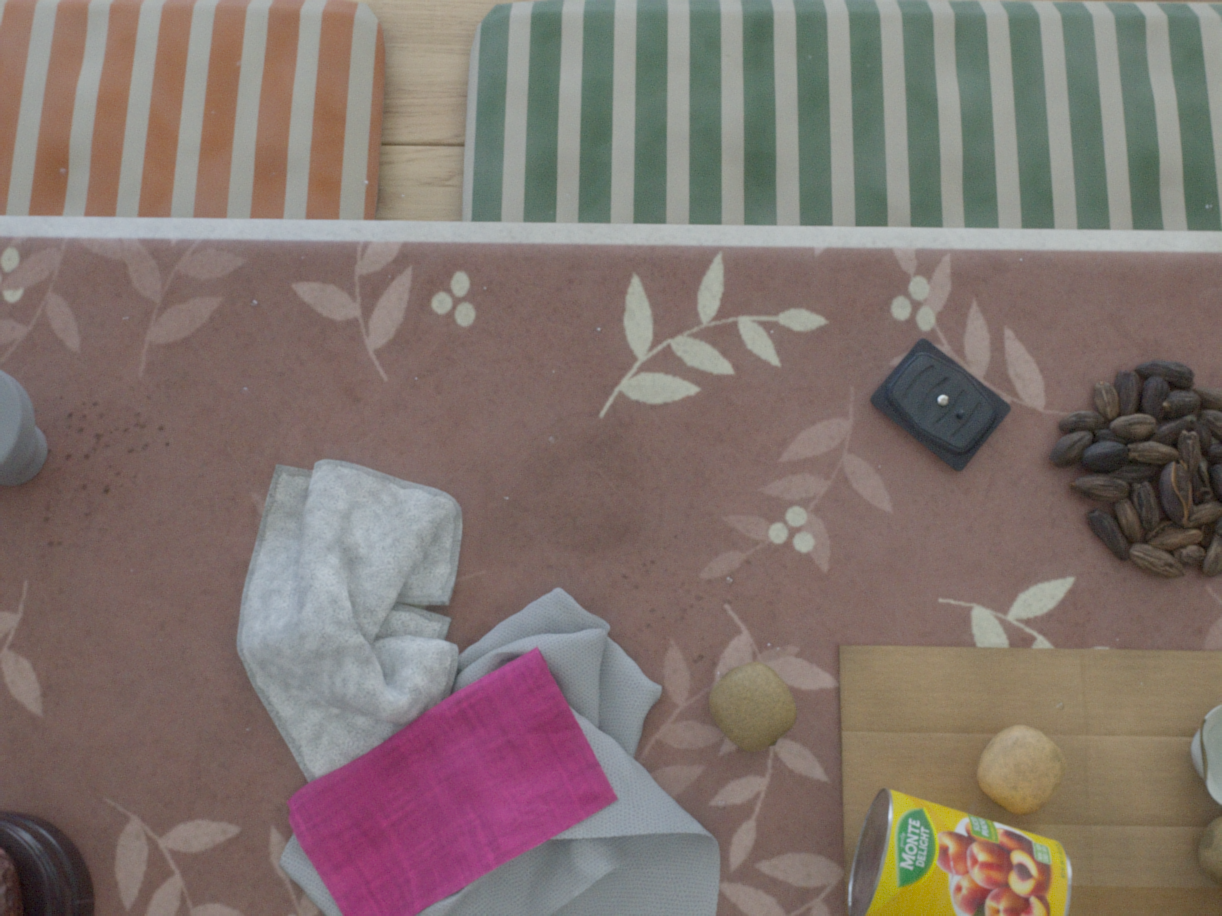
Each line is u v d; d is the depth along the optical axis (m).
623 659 0.749
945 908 0.652
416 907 0.711
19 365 0.803
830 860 0.731
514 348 0.803
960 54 1.143
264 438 0.793
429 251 0.814
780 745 0.747
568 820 0.707
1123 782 0.737
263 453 0.790
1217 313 0.804
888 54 1.137
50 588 0.771
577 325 0.806
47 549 0.777
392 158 1.167
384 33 1.198
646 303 0.808
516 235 0.816
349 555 0.753
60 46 1.146
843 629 0.763
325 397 0.798
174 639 0.763
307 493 0.765
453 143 1.172
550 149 1.121
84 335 0.807
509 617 0.752
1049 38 1.140
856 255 0.812
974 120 1.121
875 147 1.115
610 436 0.792
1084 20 1.146
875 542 0.775
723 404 0.796
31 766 0.746
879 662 0.754
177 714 0.753
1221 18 1.146
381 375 0.801
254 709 0.753
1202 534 0.766
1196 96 1.126
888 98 1.127
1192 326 0.803
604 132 1.122
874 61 1.135
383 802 0.728
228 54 1.142
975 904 0.650
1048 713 0.746
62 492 0.785
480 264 0.813
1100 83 1.129
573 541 0.776
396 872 0.726
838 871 0.730
